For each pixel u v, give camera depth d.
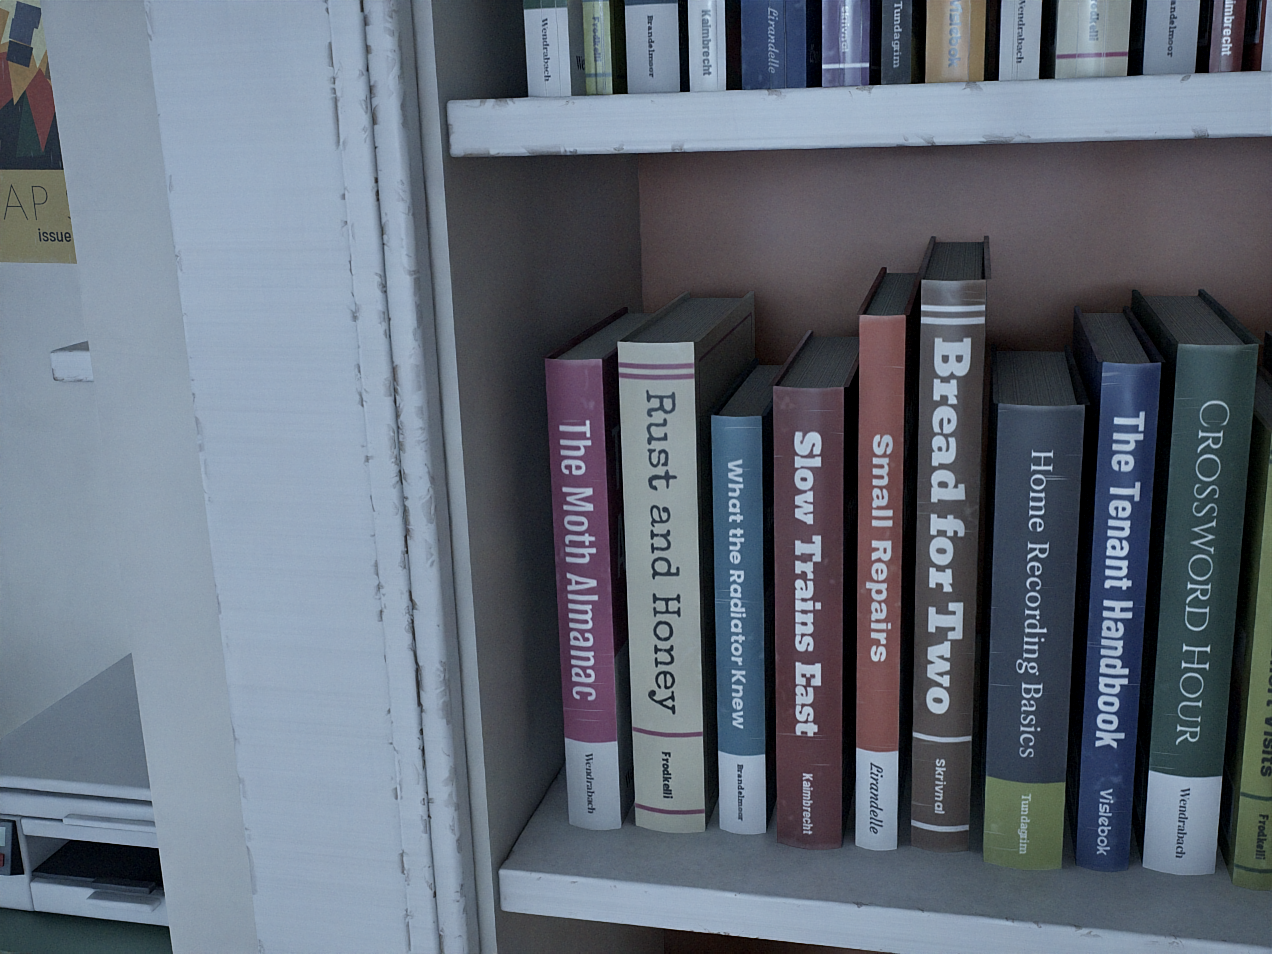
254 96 0.535
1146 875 0.610
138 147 0.573
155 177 0.575
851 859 0.630
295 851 0.625
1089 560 0.592
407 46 0.526
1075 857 0.621
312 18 0.521
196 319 0.566
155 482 0.614
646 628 0.634
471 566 0.590
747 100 0.516
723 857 0.635
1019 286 0.826
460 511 0.583
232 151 0.543
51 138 1.710
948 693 0.612
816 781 0.630
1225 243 0.794
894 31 0.540
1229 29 0.520
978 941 0.585
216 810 0.654
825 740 0.624
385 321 0.544
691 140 0.525
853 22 0.550
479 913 0.635
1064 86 0.490
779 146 0.518
